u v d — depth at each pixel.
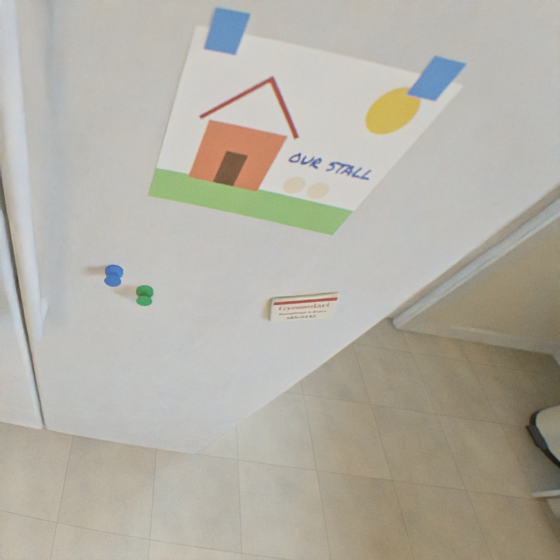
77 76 0.255
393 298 0.377
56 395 0.840
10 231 0.421
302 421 1.244
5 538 1.023
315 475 1.128
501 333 1.386
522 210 0.259
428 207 0.278
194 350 0.557
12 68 0.208
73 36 0.231
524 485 1.083
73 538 1.027
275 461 1.160
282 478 1.125
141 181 0.324
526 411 1.250
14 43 0.198
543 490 1.070
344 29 0.195
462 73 0.197
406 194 0.273
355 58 0.205
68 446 1.198
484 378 1.343
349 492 1.091
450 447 1.171
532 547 0.968
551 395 1.292
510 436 1.190
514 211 0.261
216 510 1.071
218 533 1.031
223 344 0.527
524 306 1.237
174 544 1.015
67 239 0.407
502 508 1.041
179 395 0.714
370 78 0.212
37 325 0.468
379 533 1.013
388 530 1.017
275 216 0.323
